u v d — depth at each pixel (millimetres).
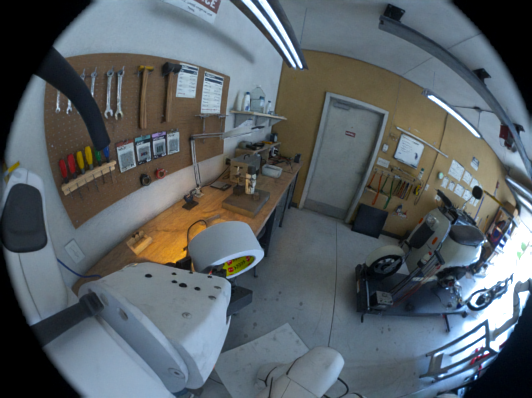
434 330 731
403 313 970
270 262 1716
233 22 589
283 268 1666
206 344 50
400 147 1710
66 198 221
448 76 471
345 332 1022
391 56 860
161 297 62
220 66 796
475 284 1019
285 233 2194
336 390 516
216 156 1240
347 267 1756
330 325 1099
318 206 2729
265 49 1157
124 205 553
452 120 1047
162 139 645
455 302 816
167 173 776
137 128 483
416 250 1056
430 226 904
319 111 1930
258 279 1496
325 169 2377
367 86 1489
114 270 412
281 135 2294
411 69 868
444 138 1274
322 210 2739
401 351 689
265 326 1068
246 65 1047
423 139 1483
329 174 2393
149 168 639
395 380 418
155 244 616
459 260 726
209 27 482
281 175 1640
